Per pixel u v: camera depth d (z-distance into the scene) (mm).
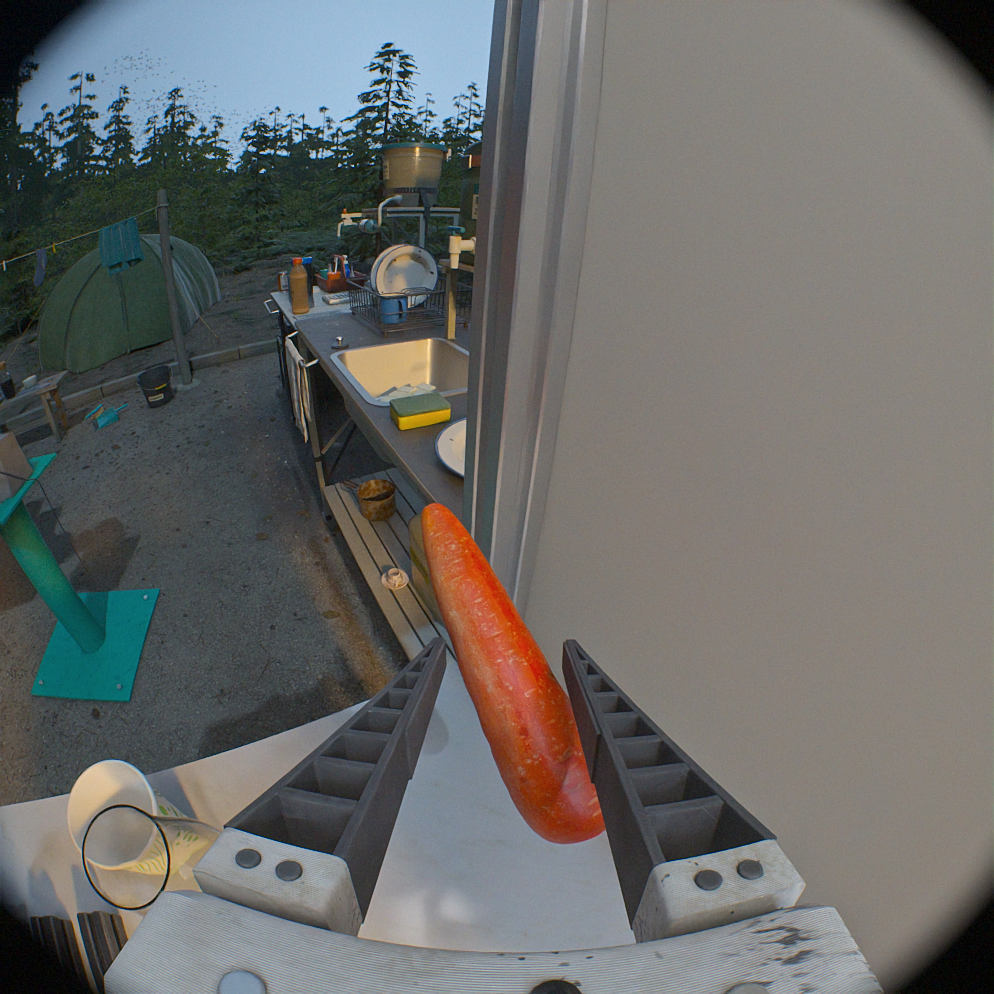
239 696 1103
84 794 160
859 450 115
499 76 143
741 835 56
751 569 166
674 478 192
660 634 225
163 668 1114
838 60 63
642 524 217
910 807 98
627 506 224
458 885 241
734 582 175
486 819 289
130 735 894
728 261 136
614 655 265
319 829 66
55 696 883
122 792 191
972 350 71
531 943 203
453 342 1154
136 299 3612
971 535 82
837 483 125
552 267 197
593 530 253
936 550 94
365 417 781
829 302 109
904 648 107
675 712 226
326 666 1245
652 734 96
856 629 126
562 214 179
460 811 293
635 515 220
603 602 262
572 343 224
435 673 144
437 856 259
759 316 134
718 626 188
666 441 190
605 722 102
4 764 611
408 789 304
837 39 58
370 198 5402
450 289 1092
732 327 145
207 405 2679
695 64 104
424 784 310
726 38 88
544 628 334
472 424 258
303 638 1317
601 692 121
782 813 163
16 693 826
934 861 79
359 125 4549
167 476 1964
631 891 56
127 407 2652
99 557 1438
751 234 123
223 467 2072
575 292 206
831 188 91
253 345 3476
